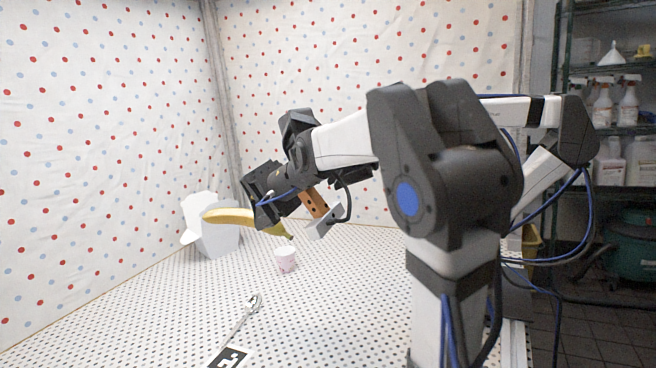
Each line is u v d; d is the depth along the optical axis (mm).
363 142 356
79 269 934
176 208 1210
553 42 2262
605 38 2197
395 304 828
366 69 1121
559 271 2476
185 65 1225
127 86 1038
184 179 1237
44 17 845
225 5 1274
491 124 289
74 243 921
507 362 588
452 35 991
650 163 1934
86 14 930
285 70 1244
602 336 1871
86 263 950
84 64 929
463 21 970
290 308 852
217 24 1301
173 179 1195
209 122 1334
